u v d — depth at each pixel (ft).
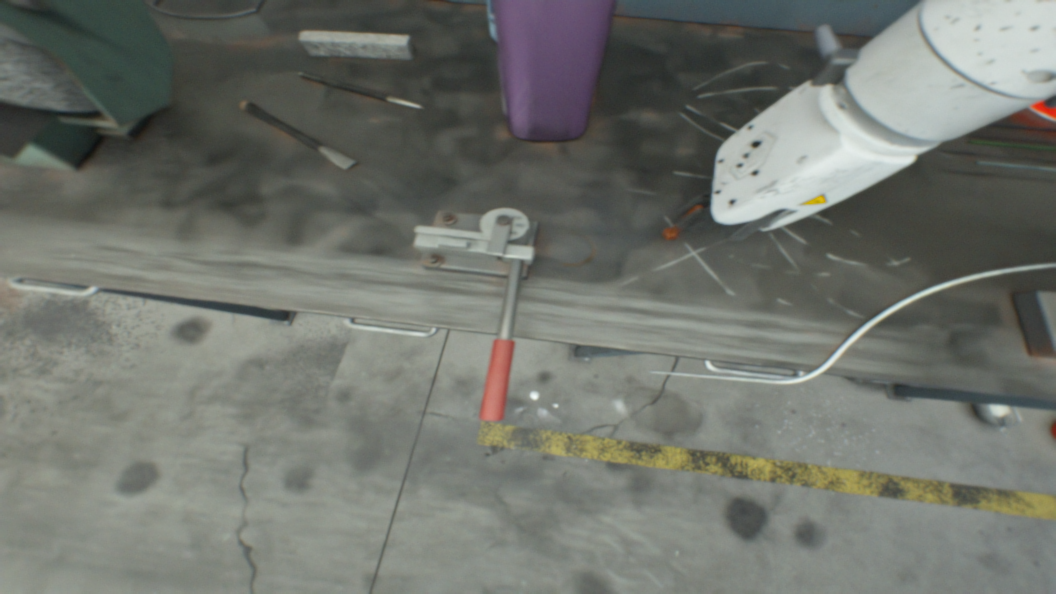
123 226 1.255
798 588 3.219
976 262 1.224
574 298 1.167
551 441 3.650
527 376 3.885
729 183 0.811
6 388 3.806
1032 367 1.094
